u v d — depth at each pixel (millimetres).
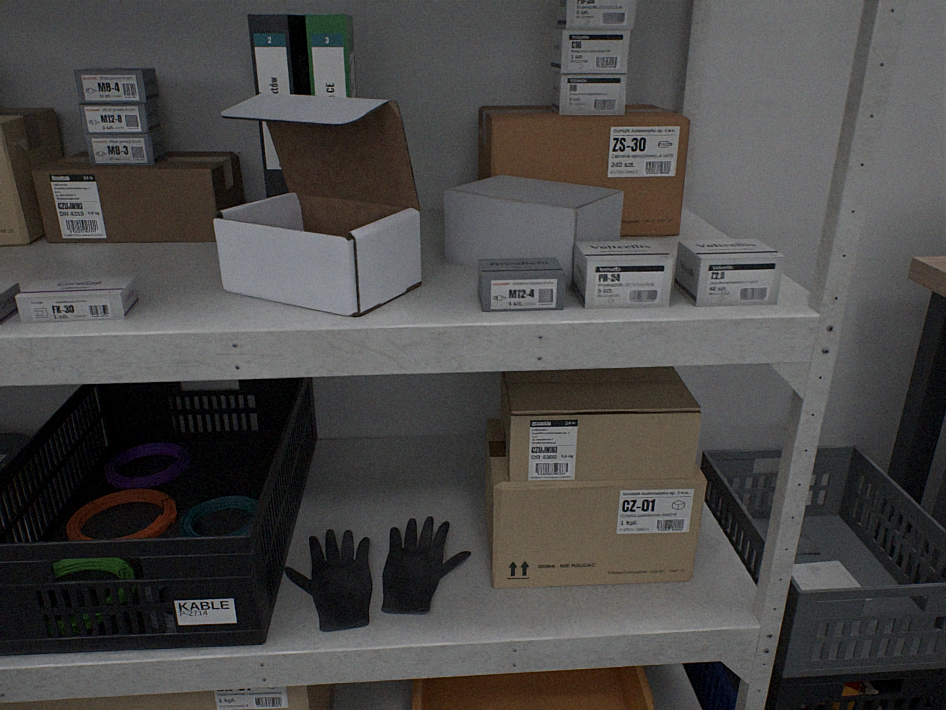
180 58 1285
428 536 1249
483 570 1189
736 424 1648
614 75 1161
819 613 1131
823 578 1379
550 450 1070
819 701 1203
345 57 997
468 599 1129
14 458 1143
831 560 1427
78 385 1498
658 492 1093
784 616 1161
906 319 1580
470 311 905
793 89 1381
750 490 1517
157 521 1263
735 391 1616
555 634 1065
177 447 1479
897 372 1628
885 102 806
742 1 1317
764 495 1525
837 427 1670
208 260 1097
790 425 976
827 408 1650
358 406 1562
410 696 1431
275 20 980
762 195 1454
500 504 1091
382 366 880
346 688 1448
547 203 977
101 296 865
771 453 1487
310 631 1069
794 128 1409
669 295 914
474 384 1563
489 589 1149
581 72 1150
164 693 1141
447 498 1368
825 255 881
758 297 922
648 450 1077
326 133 945
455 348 878
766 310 910
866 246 1510
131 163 1172
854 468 1496
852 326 1577
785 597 1062
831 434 1676
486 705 1406
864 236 1502
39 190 1146
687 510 1108
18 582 976
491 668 1072
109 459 1472
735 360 912
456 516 1318
